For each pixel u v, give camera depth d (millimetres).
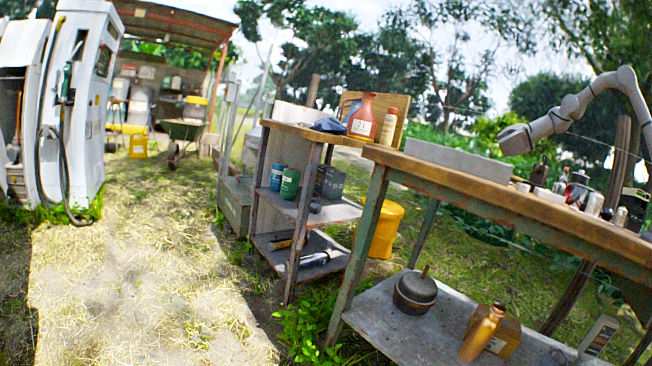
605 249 209
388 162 551
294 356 710
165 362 470
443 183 447
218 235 1427
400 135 1185
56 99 589
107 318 482
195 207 1708
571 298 577
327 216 1085
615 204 479
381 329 638
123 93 2242
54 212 674
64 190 730
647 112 180
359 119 1009
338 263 1250
